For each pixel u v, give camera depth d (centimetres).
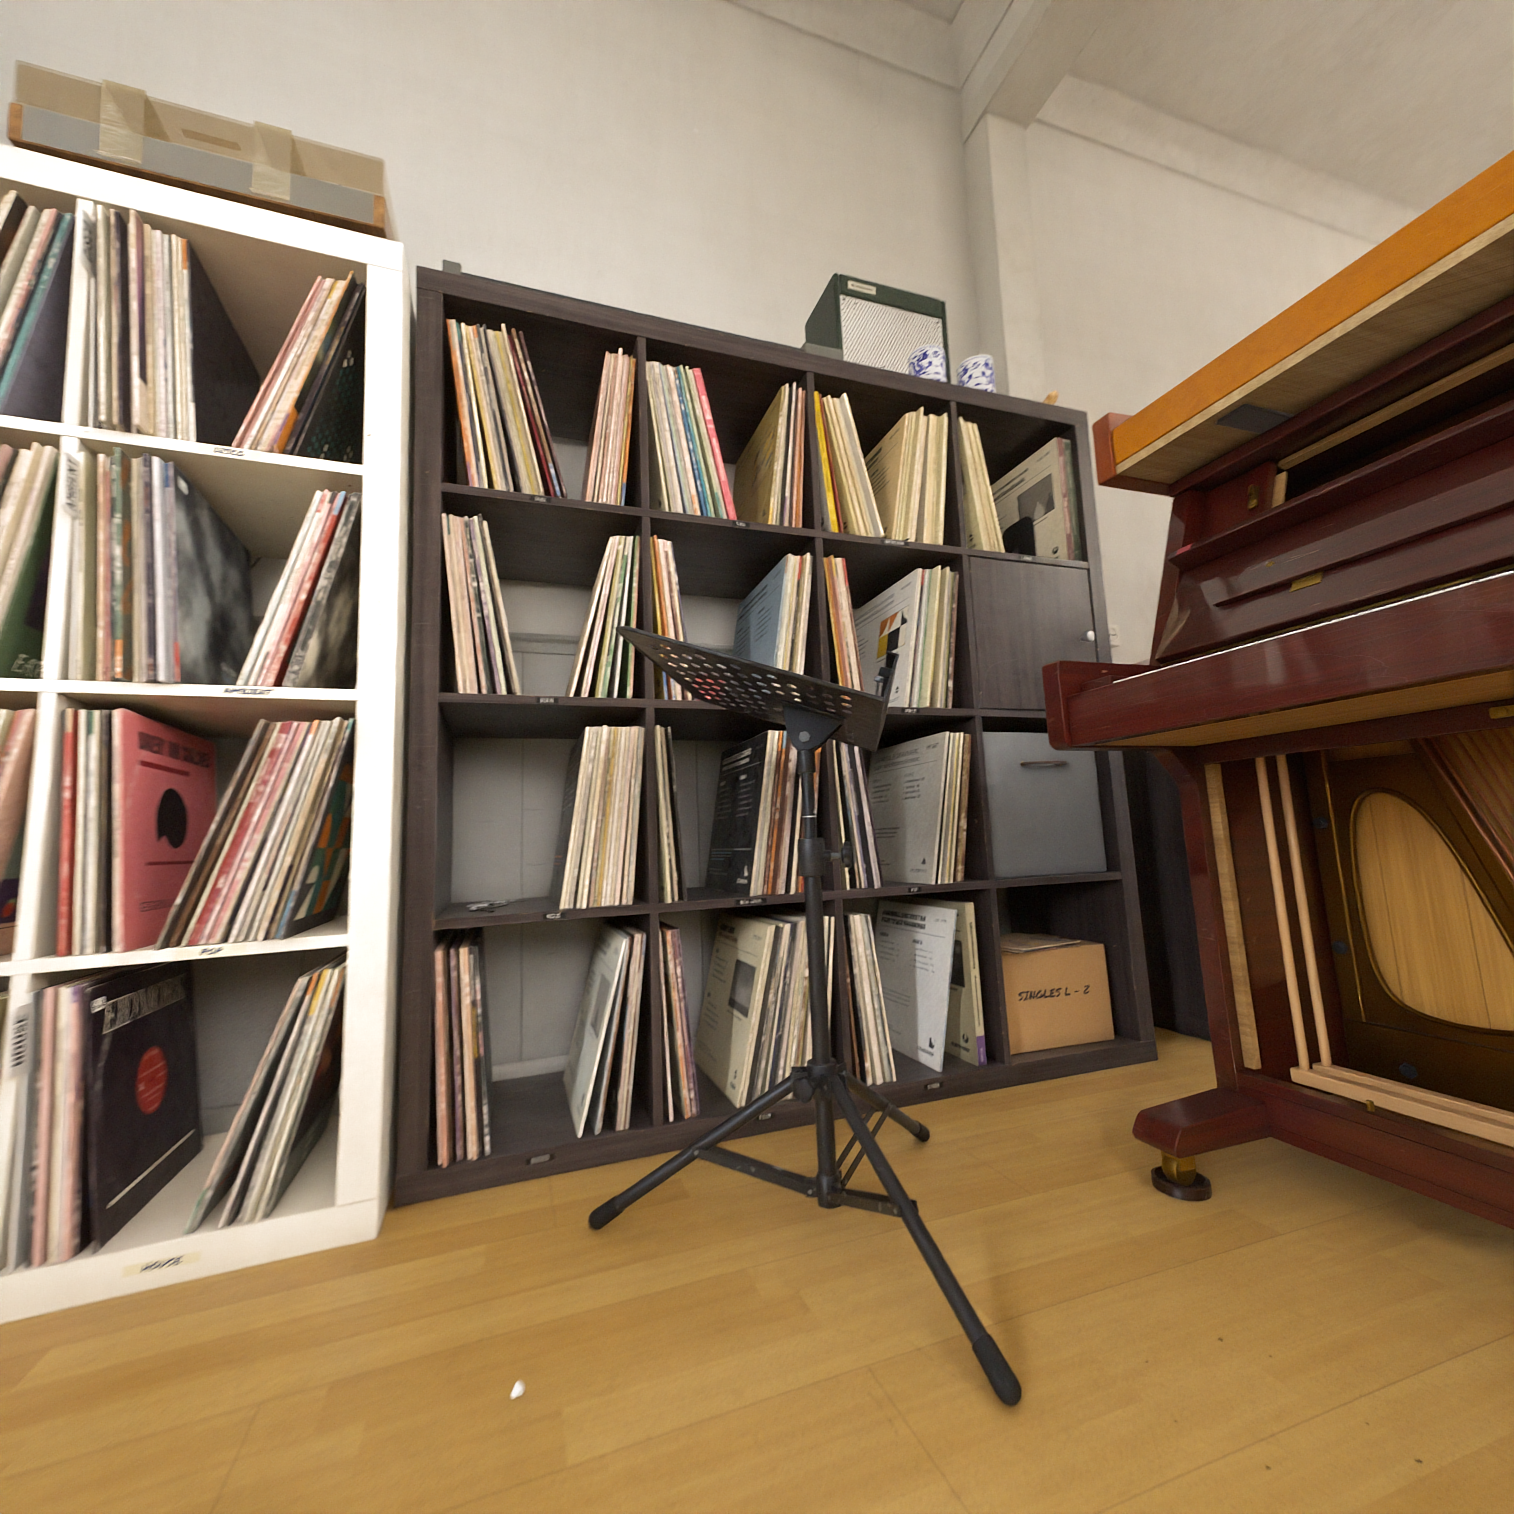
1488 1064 98.4
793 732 99.2
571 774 138.3
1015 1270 82.6
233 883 96.0
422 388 120.5
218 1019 132.1
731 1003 138.5
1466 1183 82.0
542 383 148.3
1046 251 236.2
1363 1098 96.7
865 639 169.6
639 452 133.1
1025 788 155.0
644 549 130.2
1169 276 255.5
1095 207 247.1
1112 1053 150.0
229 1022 132.6
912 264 215.9
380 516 107.9
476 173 172.9
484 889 150.2
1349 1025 113.7
